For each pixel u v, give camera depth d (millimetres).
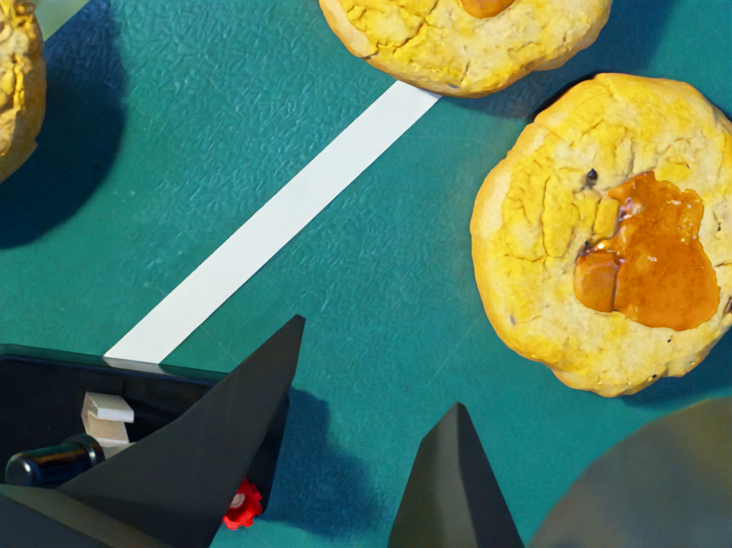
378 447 374
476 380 379
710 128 361
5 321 332
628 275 362
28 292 333
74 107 326
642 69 373
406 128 354
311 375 362
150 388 337
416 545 173
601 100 352
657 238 363
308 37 341
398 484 379
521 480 391
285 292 354
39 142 325
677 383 401
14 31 299
